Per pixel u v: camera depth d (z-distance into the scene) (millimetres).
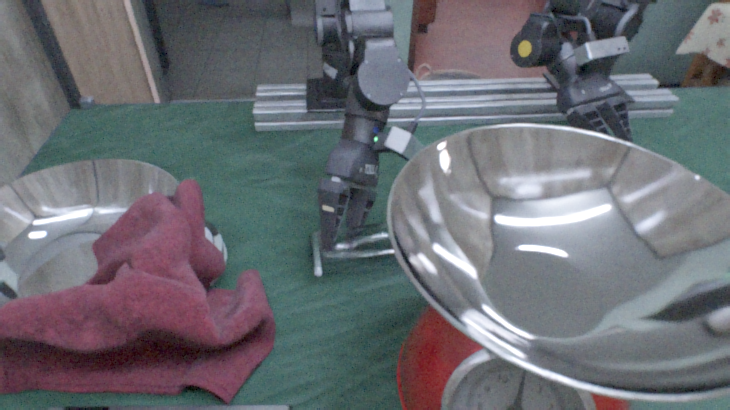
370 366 500
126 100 1367
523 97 887
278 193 719
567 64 753
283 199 708
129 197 600
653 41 2343
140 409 449
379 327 538
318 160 787
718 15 1377
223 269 550
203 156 789
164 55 2689
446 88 910
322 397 473
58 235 574
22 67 762
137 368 489
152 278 432
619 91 764
